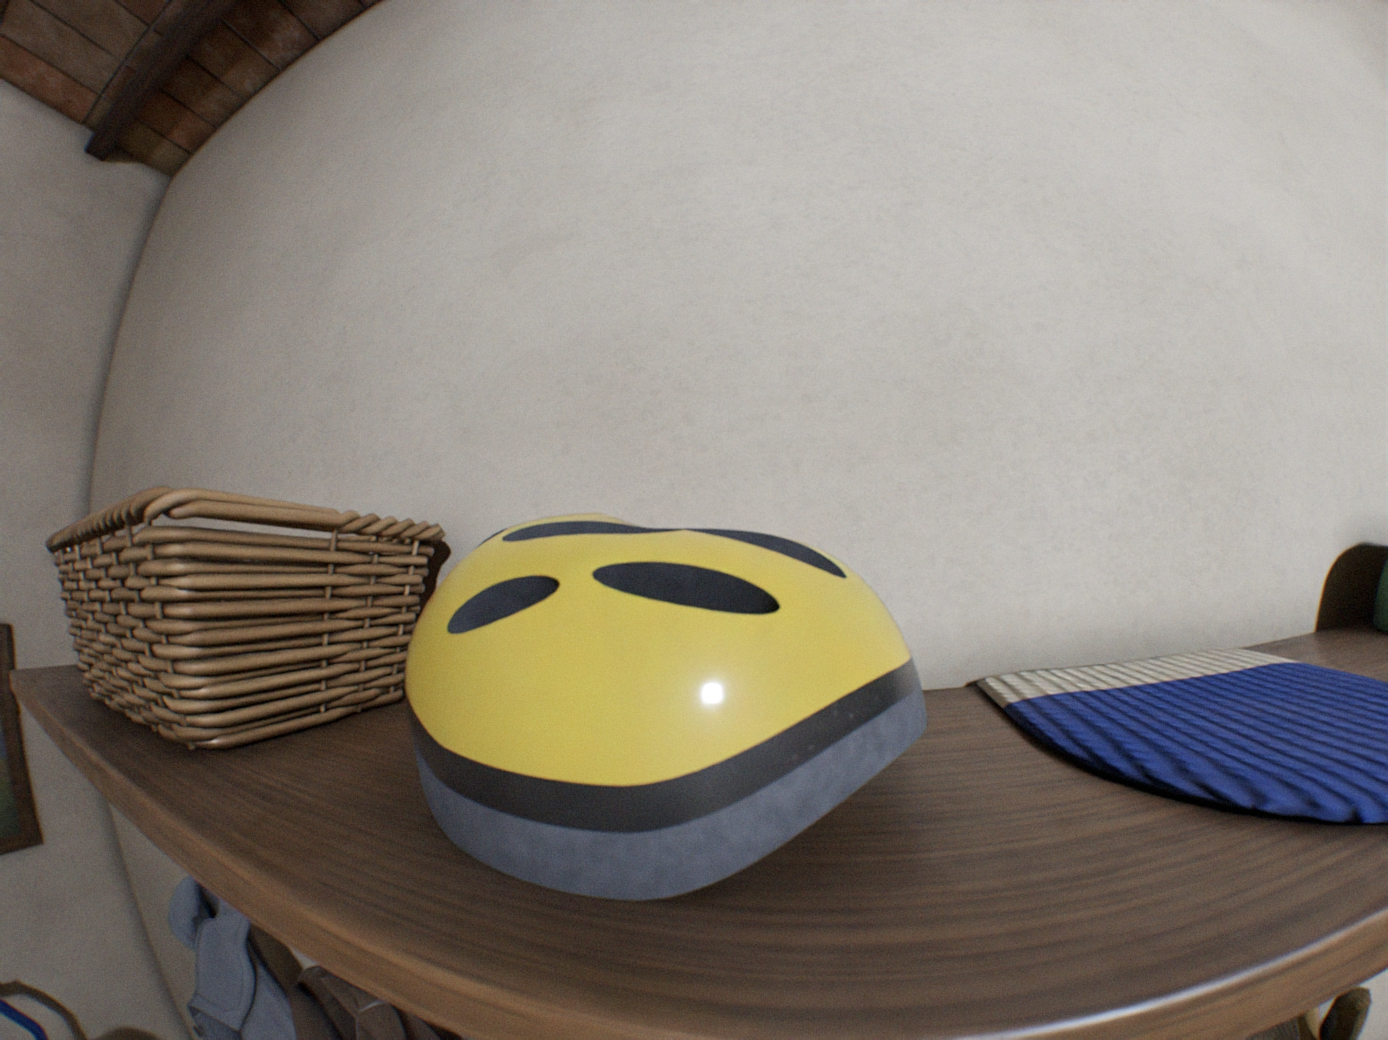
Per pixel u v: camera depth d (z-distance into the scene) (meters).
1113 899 0.074
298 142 0.544
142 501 0.144
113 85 0.437
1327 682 0.118
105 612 0.178
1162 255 0.260
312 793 0.154
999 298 0.294
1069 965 0.061
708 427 0.339
